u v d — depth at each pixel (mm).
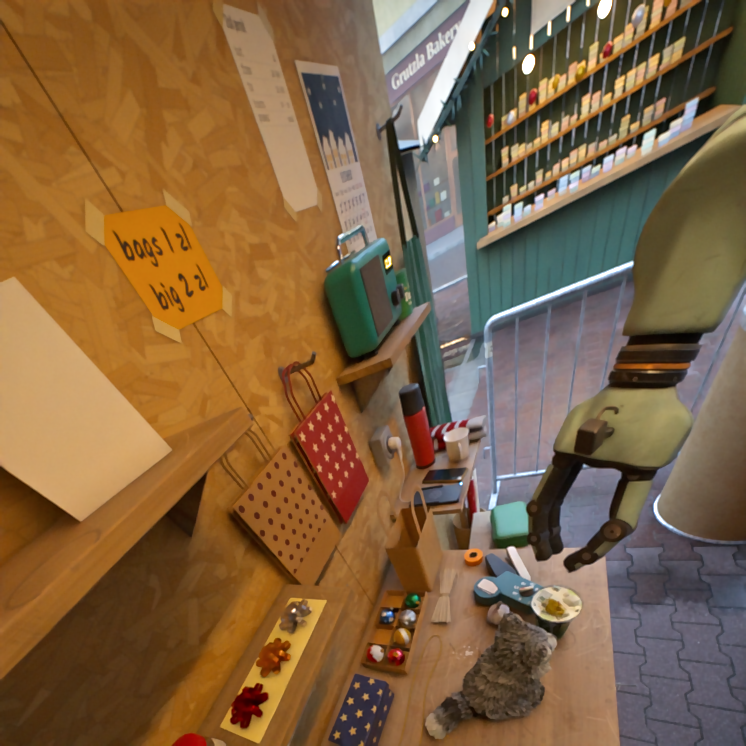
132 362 354
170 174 374
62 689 321
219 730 443
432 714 650
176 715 430
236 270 460
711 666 1224
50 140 285
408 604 853
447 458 1078
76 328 310
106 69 315
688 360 244
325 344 656
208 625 463
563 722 582
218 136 421
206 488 444
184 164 386
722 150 180
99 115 313
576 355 1528
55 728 319
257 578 540
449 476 990
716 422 1235
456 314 5794
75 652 328
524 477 2323
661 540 1613
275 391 544
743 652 1210
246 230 470
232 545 490
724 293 214
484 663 593
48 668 310
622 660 1355
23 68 268
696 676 1223
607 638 640
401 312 781
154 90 353
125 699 373
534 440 2546
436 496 949
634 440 275
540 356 3414
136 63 336
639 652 1349
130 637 373
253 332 495
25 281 278
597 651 632
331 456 652
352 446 722
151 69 349
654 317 234
